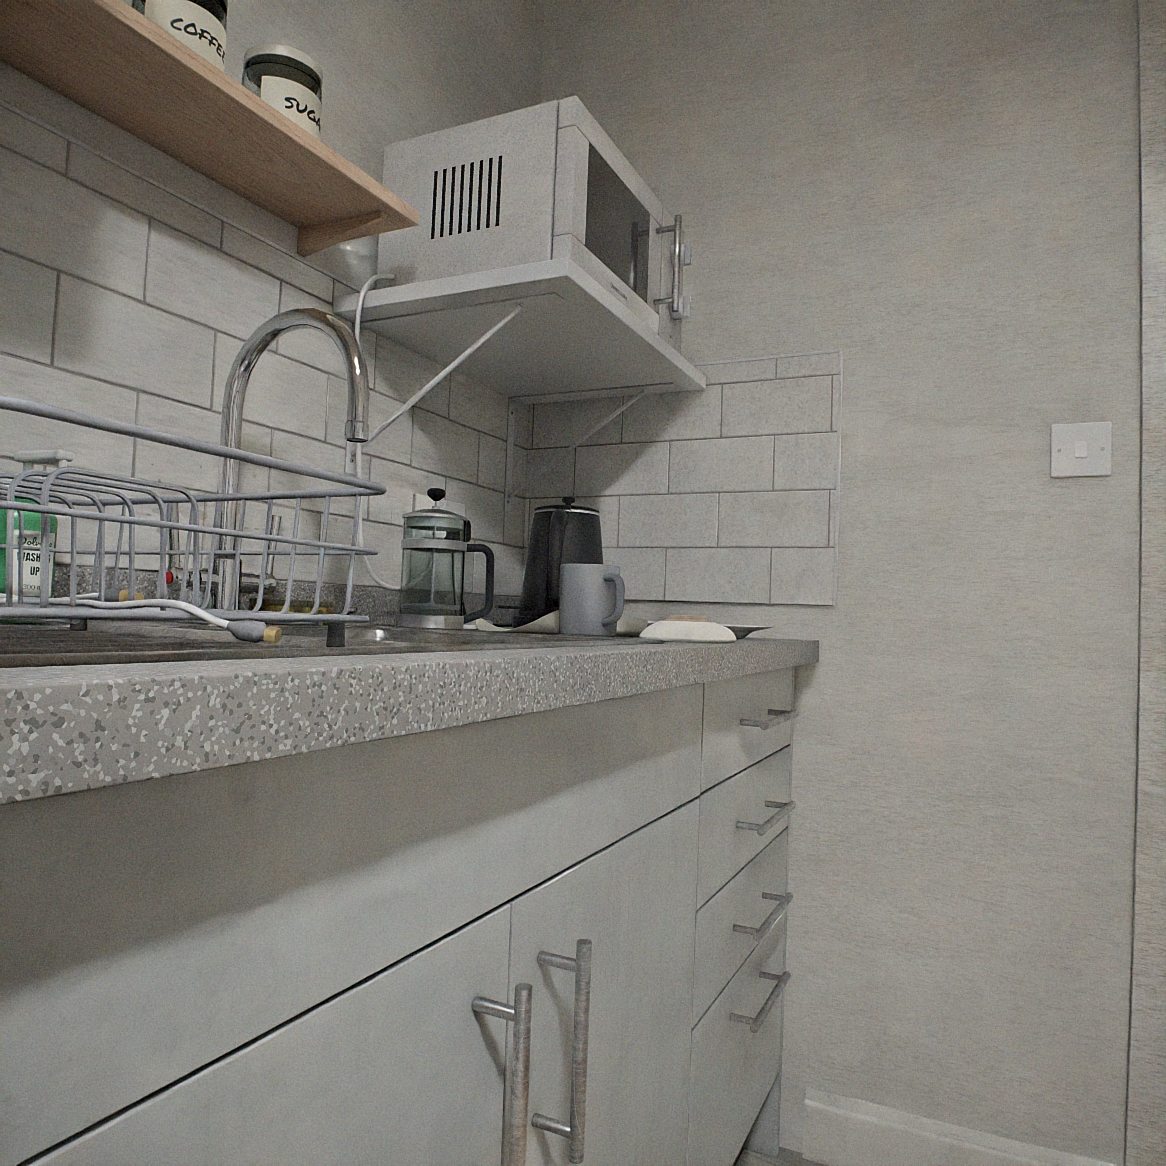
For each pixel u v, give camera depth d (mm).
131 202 952
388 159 1294
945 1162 1353
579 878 727
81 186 898
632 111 1715
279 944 420
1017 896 1344
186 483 1027
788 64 1578
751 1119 1283
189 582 927
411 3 1411
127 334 952
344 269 1282
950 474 1421
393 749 499
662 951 915
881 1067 1418
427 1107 533
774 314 1566
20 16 760
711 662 921
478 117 1600
